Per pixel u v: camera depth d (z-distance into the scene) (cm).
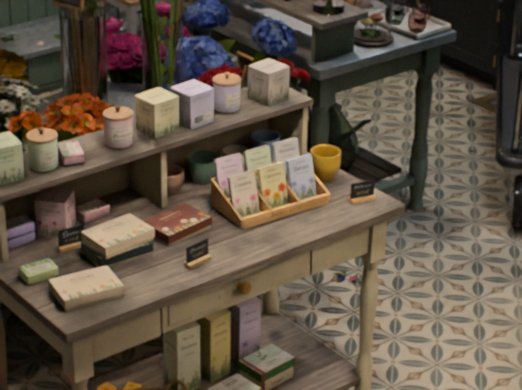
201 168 375.4
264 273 352.2
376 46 483.4
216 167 362.7
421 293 479.8
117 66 475.3
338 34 472.5
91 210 359.1
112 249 335.7
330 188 378.8
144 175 369.0
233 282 346.3
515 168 510.9
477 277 490.0
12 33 635.3
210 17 477.8
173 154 382.5
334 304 472.6
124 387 387.5
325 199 369.4
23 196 355.3
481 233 518.8
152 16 433.2
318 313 467.3
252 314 393.1
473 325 462.0
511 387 430.2
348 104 623.1
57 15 650.3
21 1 634.7
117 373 395.7
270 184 364.8
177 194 374.1
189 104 362.4
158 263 341.2
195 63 456.9
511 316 467.3
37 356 441.0
